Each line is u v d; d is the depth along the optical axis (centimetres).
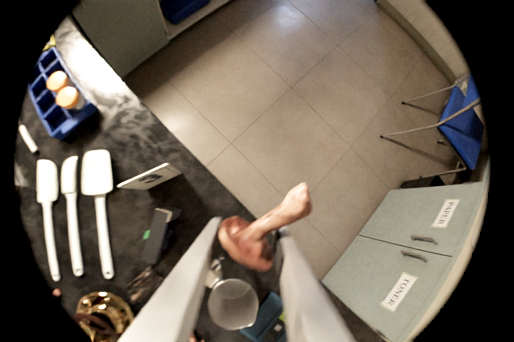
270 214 11.8
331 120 146.0
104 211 38.4
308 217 132.6
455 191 86.4
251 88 141.1
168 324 5.5
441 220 82.4
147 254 32.0
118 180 40.4
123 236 38.9
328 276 117.2
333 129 145.1
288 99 143.7
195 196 42.2
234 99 138.1
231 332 38.8
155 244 32.5
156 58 135.0
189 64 137.5
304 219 132.0
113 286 37.1
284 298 9.3
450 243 70.1
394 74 162.4
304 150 139.4
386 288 80.3
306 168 137.6
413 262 79.2
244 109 138.0
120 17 88.5
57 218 37.3
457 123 107.7
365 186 141.8
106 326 29.3
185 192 42.0
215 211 42.3
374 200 141.2
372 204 140.5
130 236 39.1
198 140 130.4
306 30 155.9
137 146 42.0
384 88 158.1
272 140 137.3
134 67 122.3
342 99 150.2
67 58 42.5
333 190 137.9
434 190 99.7
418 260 77.8
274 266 42.2
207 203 42.3
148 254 32.1
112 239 38.5
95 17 77.9
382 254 97.6
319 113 145.5
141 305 37.3
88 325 29.2
